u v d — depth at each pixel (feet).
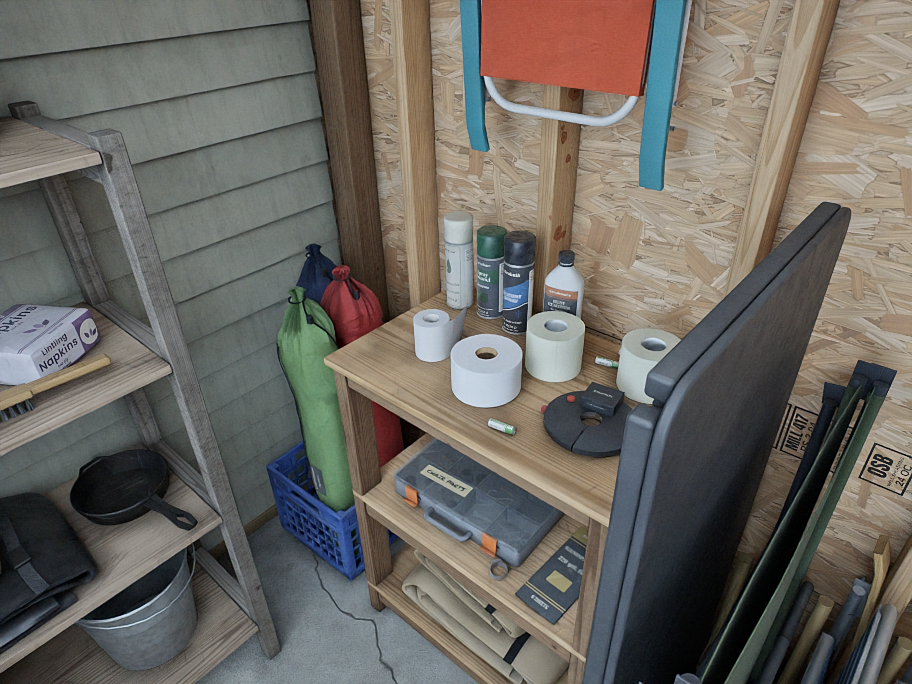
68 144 3.095
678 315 4.242
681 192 3.859
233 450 5.964
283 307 5.830
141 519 4.374
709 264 3.938
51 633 3.685
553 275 4.097
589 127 4.083
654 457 1.829
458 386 3.774
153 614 4.480
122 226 3.221
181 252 4.844
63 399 3.401
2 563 3.796
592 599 3.467
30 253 4.092
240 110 4.825
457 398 3.851
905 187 3.088
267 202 5.291
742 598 2.210
